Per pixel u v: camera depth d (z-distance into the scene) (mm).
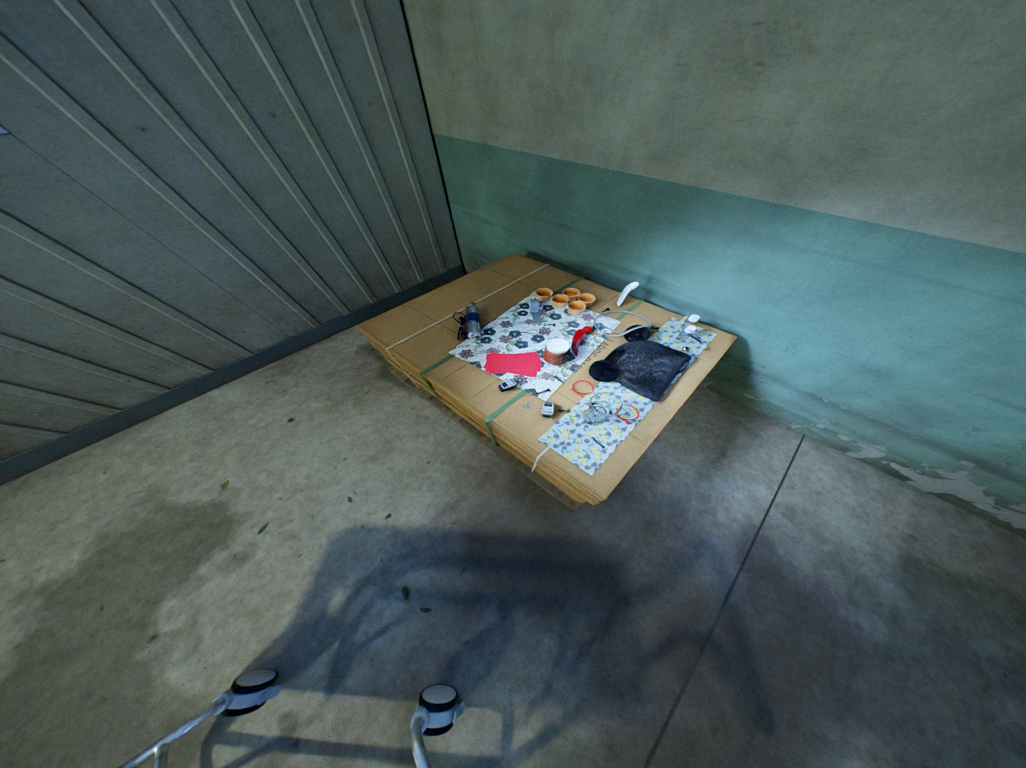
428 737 772
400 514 1133
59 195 839
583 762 745
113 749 760
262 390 1533
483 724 787
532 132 1100
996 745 762
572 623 922
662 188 965
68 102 752
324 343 1768
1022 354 735
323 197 1280
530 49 907
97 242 944
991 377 804
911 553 1046
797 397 1235
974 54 506
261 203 1153
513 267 1440
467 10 935
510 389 941
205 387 1498
